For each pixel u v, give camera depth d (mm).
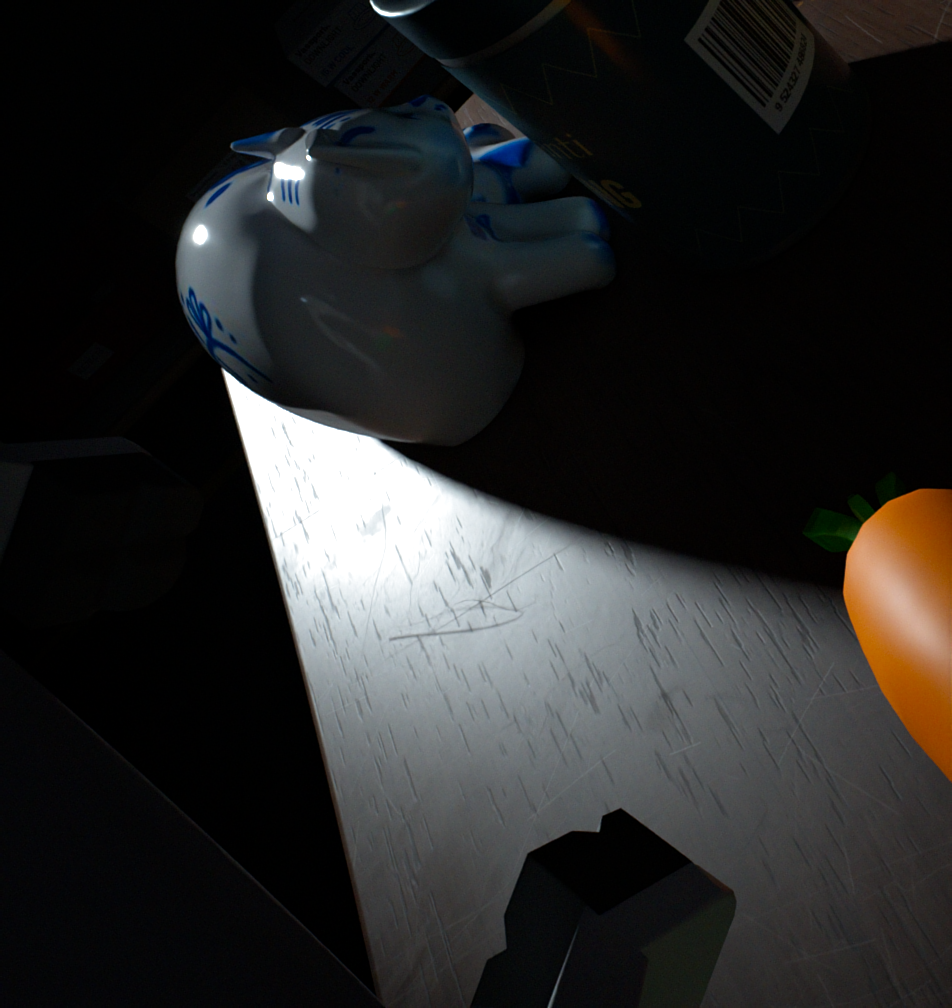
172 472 185
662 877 137
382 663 390
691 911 134
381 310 389
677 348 387
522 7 318
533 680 348
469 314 408
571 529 371
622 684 328
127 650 2051
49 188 2715
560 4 320
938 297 335
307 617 425
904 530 250
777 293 373
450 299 404
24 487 174
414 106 406
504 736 343
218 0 2697
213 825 1692
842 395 336
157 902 100
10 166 2672
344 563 429
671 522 349
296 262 385
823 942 261
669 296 403
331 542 441
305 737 1678
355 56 2152
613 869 136
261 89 2269
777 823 281
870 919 258
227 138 2155
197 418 2353
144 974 95
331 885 1506
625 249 432
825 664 294
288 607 435
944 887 252
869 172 378
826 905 264
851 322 349
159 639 2014
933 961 246
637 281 418
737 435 351
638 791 307
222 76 2287
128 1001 92
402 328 393
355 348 388
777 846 278
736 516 335
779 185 366
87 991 92
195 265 411
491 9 317
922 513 253
